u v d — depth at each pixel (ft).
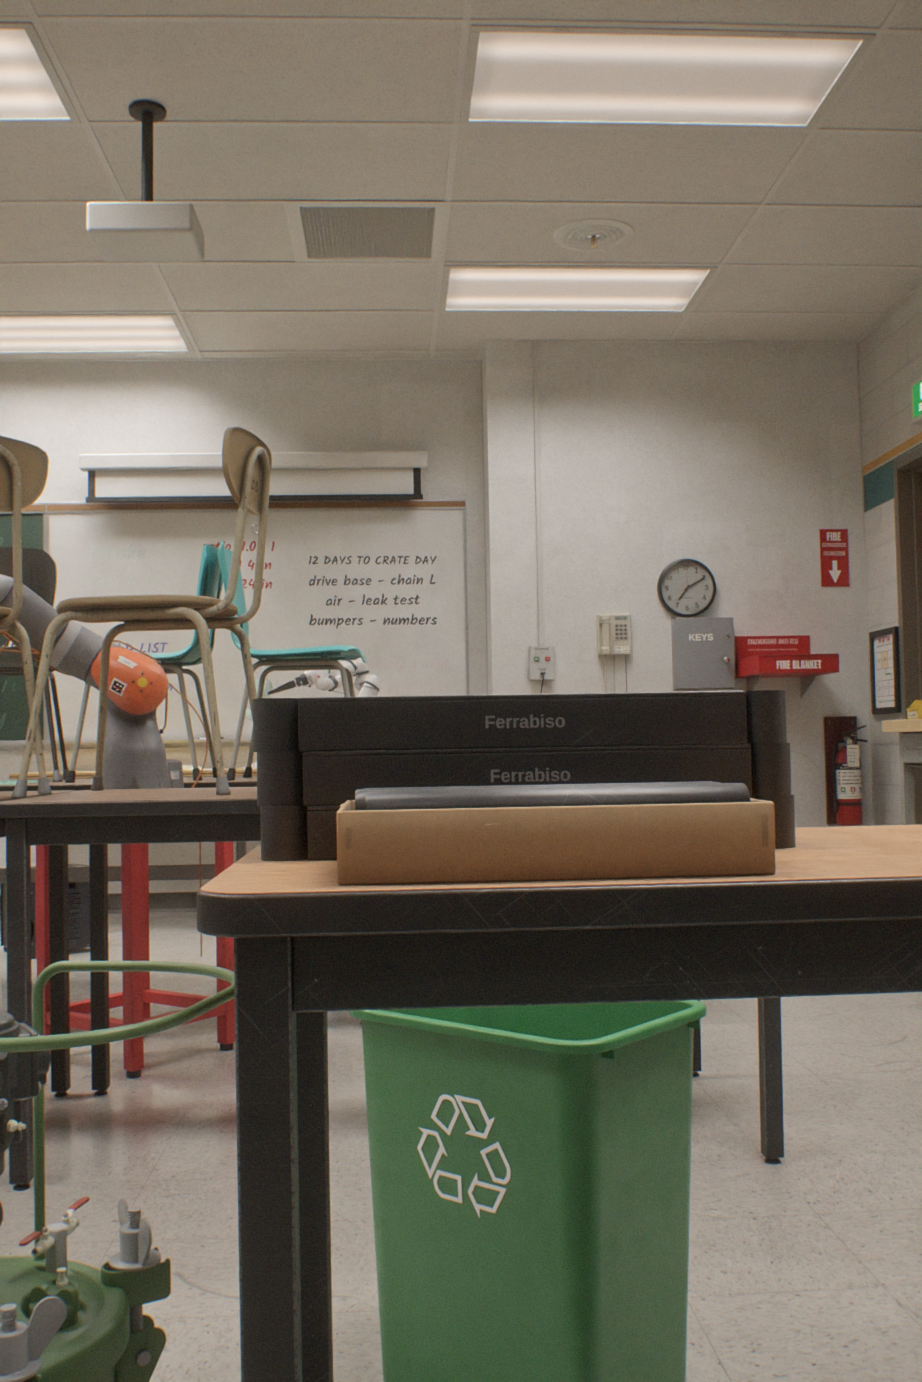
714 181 15.279
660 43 12.185
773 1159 8.119
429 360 22.174
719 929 2.827
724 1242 6.836
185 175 14.859
